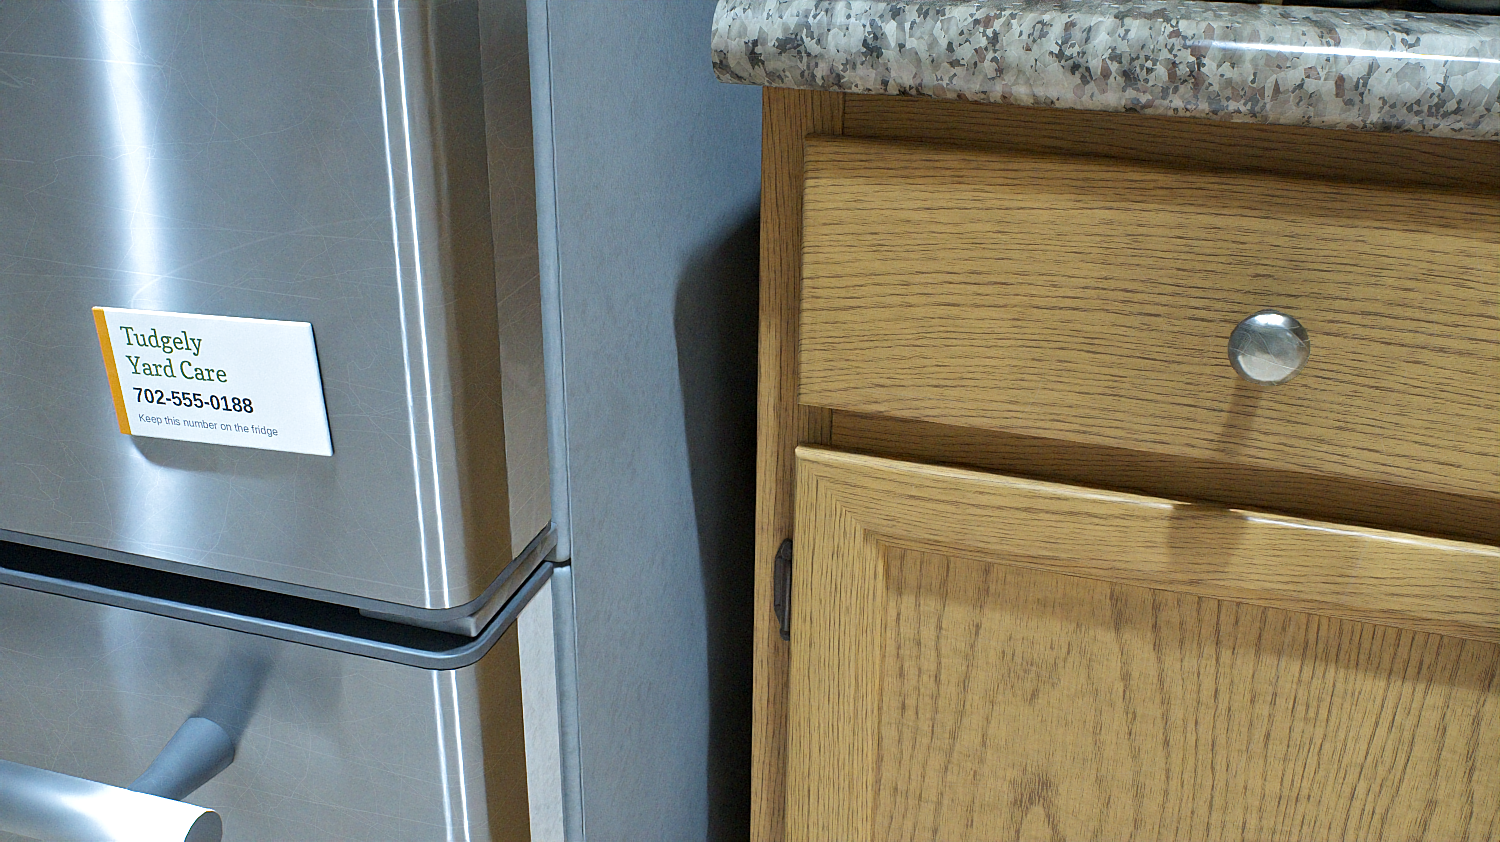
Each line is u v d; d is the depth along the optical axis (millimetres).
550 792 642
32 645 609
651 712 759
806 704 747
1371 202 570
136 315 519
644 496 703
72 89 492
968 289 633
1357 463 612
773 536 739
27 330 540
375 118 461
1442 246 568
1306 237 582
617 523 671
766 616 759
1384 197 568
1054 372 636
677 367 724
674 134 675
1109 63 566
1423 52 537
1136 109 577
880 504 688
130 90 485
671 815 821
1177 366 619
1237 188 583
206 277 506
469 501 526
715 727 887
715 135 733
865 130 642
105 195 505
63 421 553
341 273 488
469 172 491
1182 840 722
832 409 701
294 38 459
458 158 482
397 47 452
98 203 507
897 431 695
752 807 813
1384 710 663
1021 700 718
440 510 519
